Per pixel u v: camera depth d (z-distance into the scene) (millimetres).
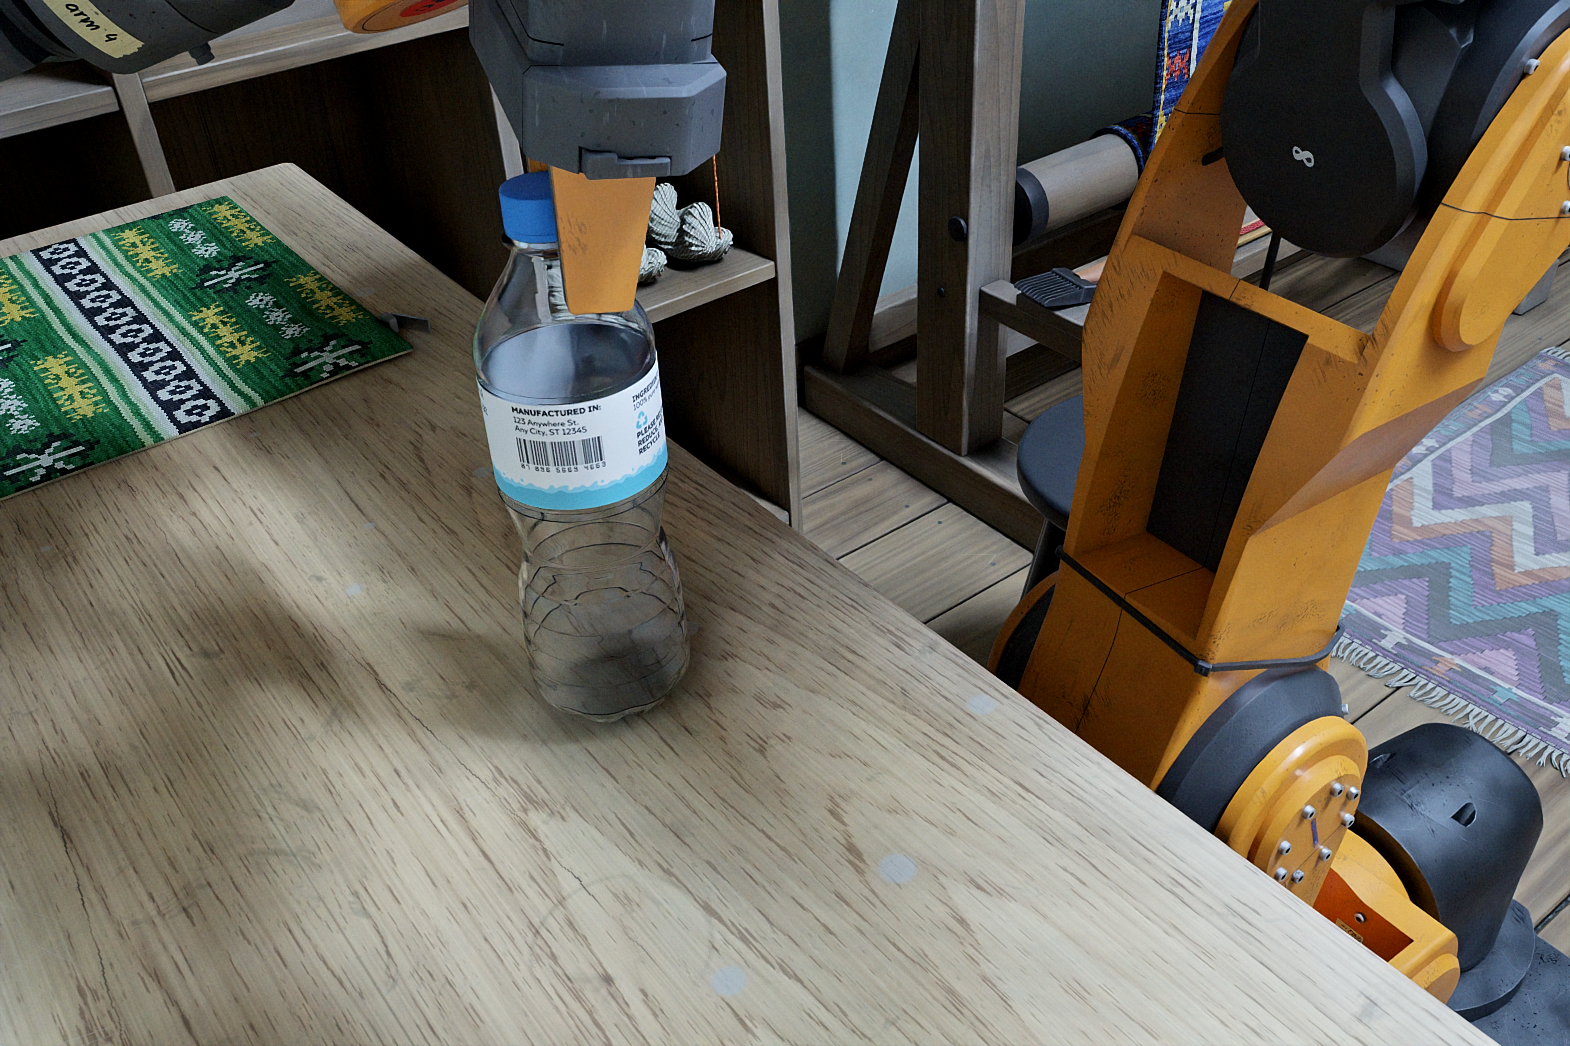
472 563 617
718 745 519
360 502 660
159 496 671
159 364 774
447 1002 434
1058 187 1805
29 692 560
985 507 1961
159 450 705
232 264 873
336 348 769
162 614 597
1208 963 434
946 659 552
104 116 1197
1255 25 633
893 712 530
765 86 1512
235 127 1516
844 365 2155
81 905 471
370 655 570
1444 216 562
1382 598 1799
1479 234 561
